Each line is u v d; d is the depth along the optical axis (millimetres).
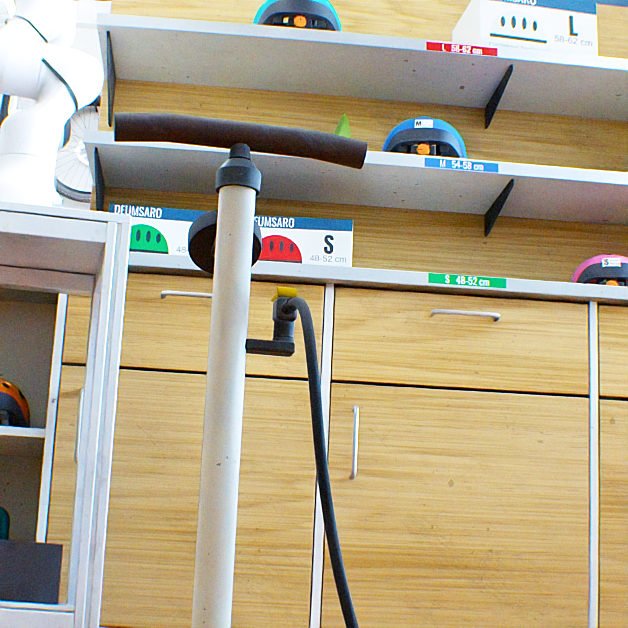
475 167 2669
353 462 2408
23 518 2707
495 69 2822
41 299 2796
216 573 1098
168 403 2444
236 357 1151
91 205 2891
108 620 2328
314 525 2421
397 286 2536
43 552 1943
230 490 1121
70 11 2318
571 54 2761
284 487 2422
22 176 2104
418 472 2452
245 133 1210
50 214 2005
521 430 2492
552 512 2455
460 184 2773
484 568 2415
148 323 2481
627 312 2576
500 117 3040
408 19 3086
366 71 2871
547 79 2857
